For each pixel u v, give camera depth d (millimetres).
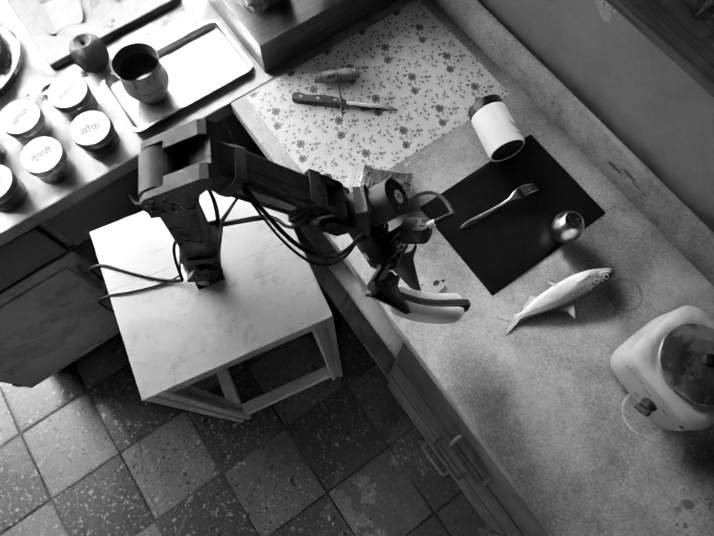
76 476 1715
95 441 1752
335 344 1247
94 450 1742
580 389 972
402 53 1230
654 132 992
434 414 1238
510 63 1174
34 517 1674
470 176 1120
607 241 1070
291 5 1167
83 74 1215
